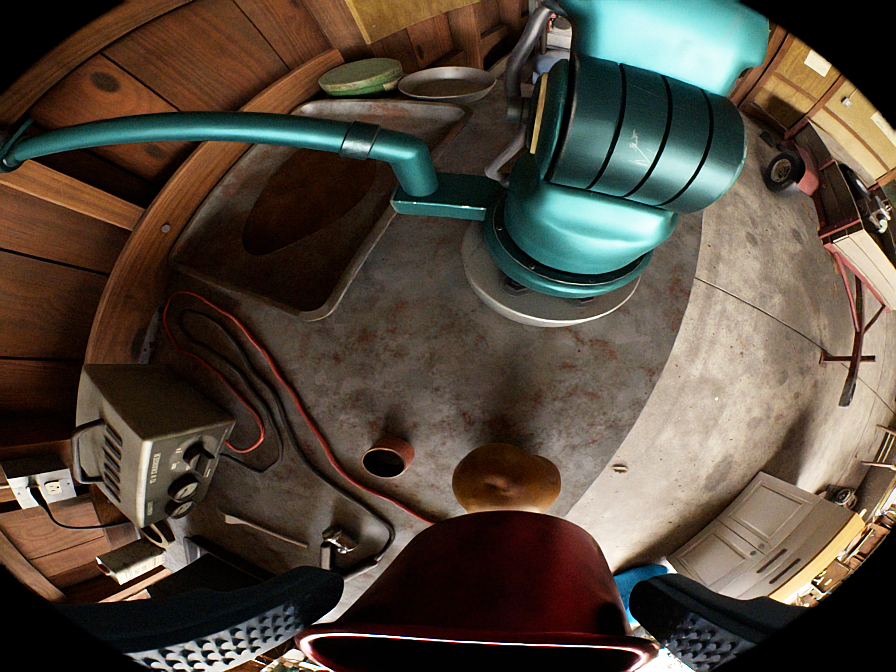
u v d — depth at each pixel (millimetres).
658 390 1047
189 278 342
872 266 446
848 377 607
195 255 341
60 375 269
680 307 257
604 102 53
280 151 345
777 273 985
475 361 280
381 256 304
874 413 627
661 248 266
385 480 278
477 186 206
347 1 172
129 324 309
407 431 281
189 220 327
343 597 261
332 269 306
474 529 80
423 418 281
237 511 297
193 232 330
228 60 218
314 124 129
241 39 188
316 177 325
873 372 701
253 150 326
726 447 948
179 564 306
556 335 273
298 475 291
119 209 231
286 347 308
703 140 51
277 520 288
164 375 292
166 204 278
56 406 261
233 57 219
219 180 329
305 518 284
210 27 119
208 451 247
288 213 323
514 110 81
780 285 977
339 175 320
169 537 298
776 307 974
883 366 657
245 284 315
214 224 342
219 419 275
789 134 651
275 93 284
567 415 263
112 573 157
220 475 305
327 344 302
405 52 506
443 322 288
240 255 327
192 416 251
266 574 269
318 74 308
